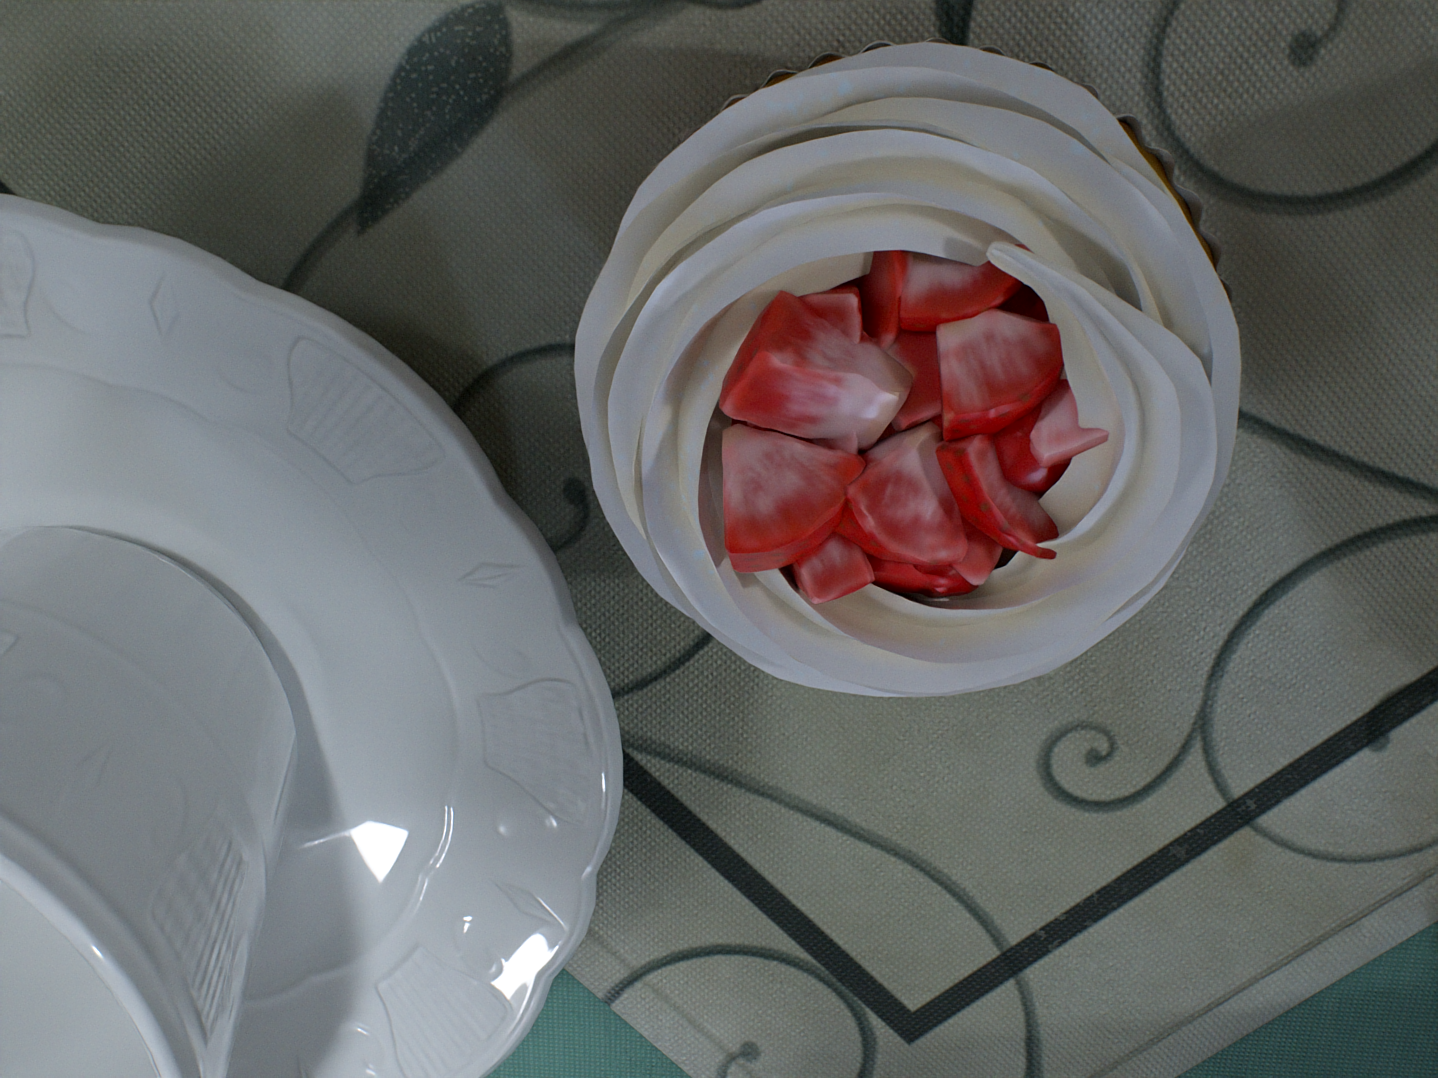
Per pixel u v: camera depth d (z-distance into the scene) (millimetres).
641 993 239
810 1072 242
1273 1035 233
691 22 181
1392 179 181
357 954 224
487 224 192
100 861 146
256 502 200
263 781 188
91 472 202
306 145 190
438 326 198
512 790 206
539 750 201
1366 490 197
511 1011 215
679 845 227
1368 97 178
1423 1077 234
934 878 226
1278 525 199
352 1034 225
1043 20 177
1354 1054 233
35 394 195
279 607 209
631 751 221
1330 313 188
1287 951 226
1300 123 180
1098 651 209
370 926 223
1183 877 222
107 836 149
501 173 190
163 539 207
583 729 196
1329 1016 231
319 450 190
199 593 197
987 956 230
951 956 231
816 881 228
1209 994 230
